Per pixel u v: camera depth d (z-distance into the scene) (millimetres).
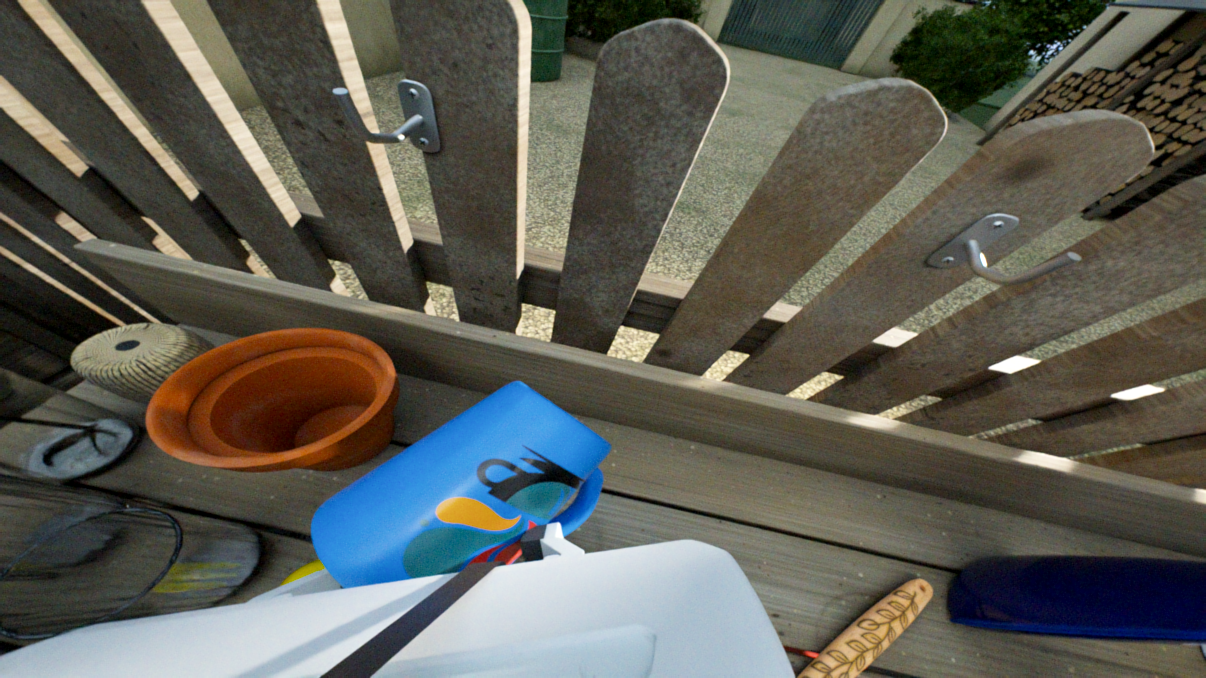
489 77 224
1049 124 193
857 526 355
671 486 354
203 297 329
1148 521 339
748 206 263
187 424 240
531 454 160
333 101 256
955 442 298
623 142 241
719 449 390
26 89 297
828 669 264
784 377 431
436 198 309
